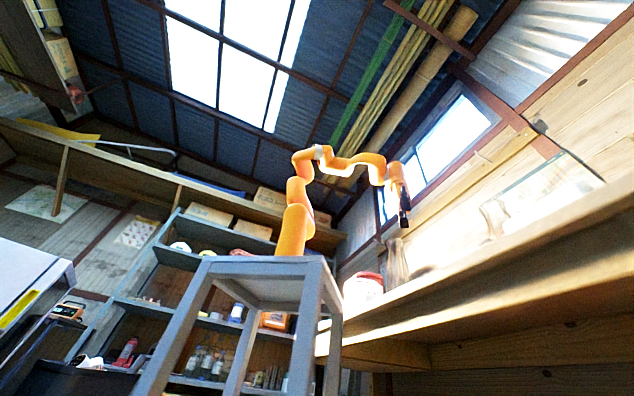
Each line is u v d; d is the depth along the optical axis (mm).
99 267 1902
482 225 1013
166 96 2439
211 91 2426
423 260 1300
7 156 2045
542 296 308
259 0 1774
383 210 2090
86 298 1736
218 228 2147
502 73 1320
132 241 2142
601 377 529
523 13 1297
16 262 781
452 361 857
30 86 1809
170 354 417
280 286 642
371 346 883
